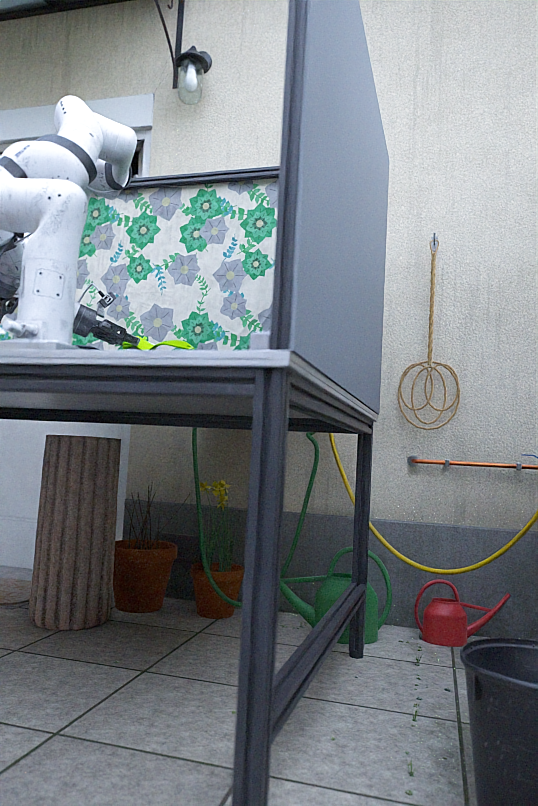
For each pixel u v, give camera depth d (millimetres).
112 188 1412
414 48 2431
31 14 2923
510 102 2314
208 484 2492
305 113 896
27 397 1736
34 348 1006
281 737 1304
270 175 2106
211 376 911
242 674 856
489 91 2338
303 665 1100
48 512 1995
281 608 2364
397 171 2404
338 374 1220
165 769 1147
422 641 2070
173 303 2192
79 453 1998
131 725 1321
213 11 2684
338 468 2312
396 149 2413
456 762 1236
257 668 851
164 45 2734
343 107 1186
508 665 1178
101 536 2023
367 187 1537
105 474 2042
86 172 1173
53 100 2865
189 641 1930
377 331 1834
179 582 2482
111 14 2823
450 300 2306
